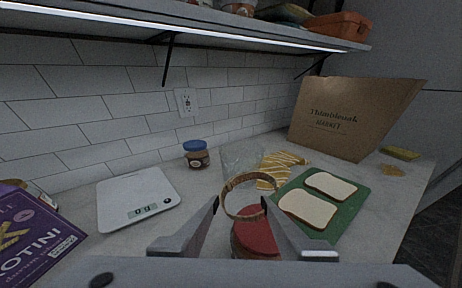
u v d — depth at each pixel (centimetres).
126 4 18.0
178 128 54.9
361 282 5.1
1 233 21.1
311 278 5.3
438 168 64.7
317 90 56.6
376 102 46.0
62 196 42.8
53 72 31.9
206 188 45.8
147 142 51.1
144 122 47.3
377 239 32.0
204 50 46.2
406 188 45.9
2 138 32.7
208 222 13.0
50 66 31.3
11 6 15.1
